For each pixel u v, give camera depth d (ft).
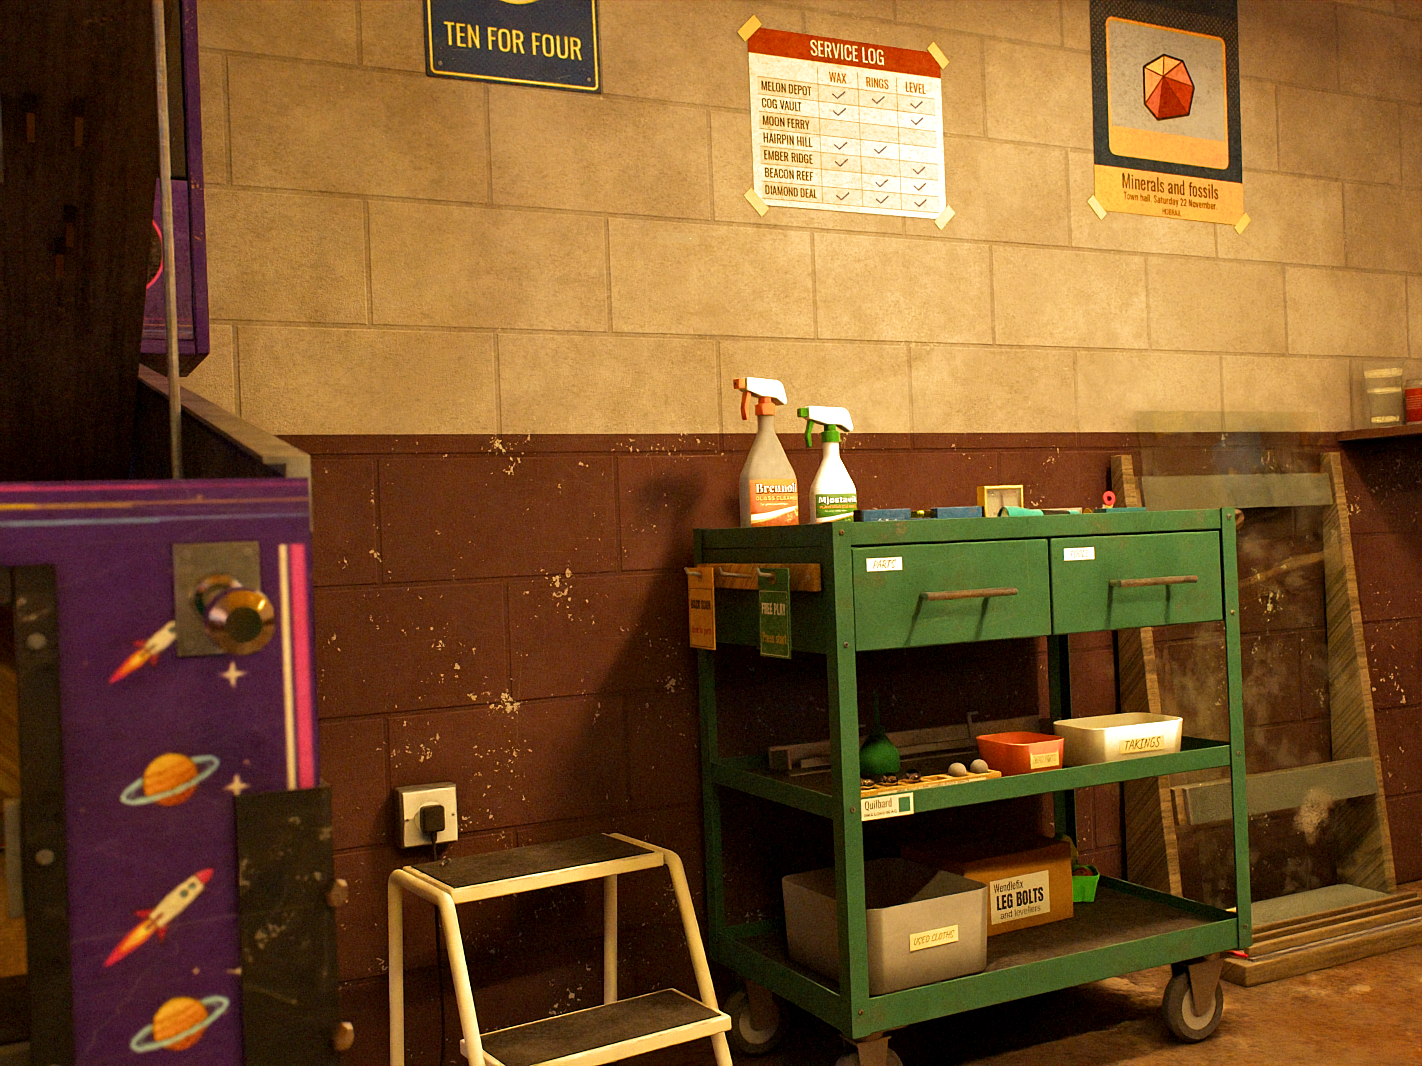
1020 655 9.040
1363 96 10.622
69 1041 2.362
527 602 7.543
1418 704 10.763
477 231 7.459
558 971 7.579
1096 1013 8.114
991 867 7.671
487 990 7.399
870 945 6.729
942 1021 8.083
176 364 3.428
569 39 7.710
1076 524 7.112
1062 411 9.238
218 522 2.503
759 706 8.169
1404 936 9.086
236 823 2.494
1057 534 7.055
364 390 7.171
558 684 7.613
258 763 2.526
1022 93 9.141
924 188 8.768
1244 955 7.728
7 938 4.033
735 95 8.180
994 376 8.991
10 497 2.354
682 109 8.023
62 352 4.635
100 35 3.594
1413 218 10.851
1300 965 8.652
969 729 8.225
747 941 7.737
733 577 7.253
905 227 8.703
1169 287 9.689
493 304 7.491
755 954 7.290
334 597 7.082
